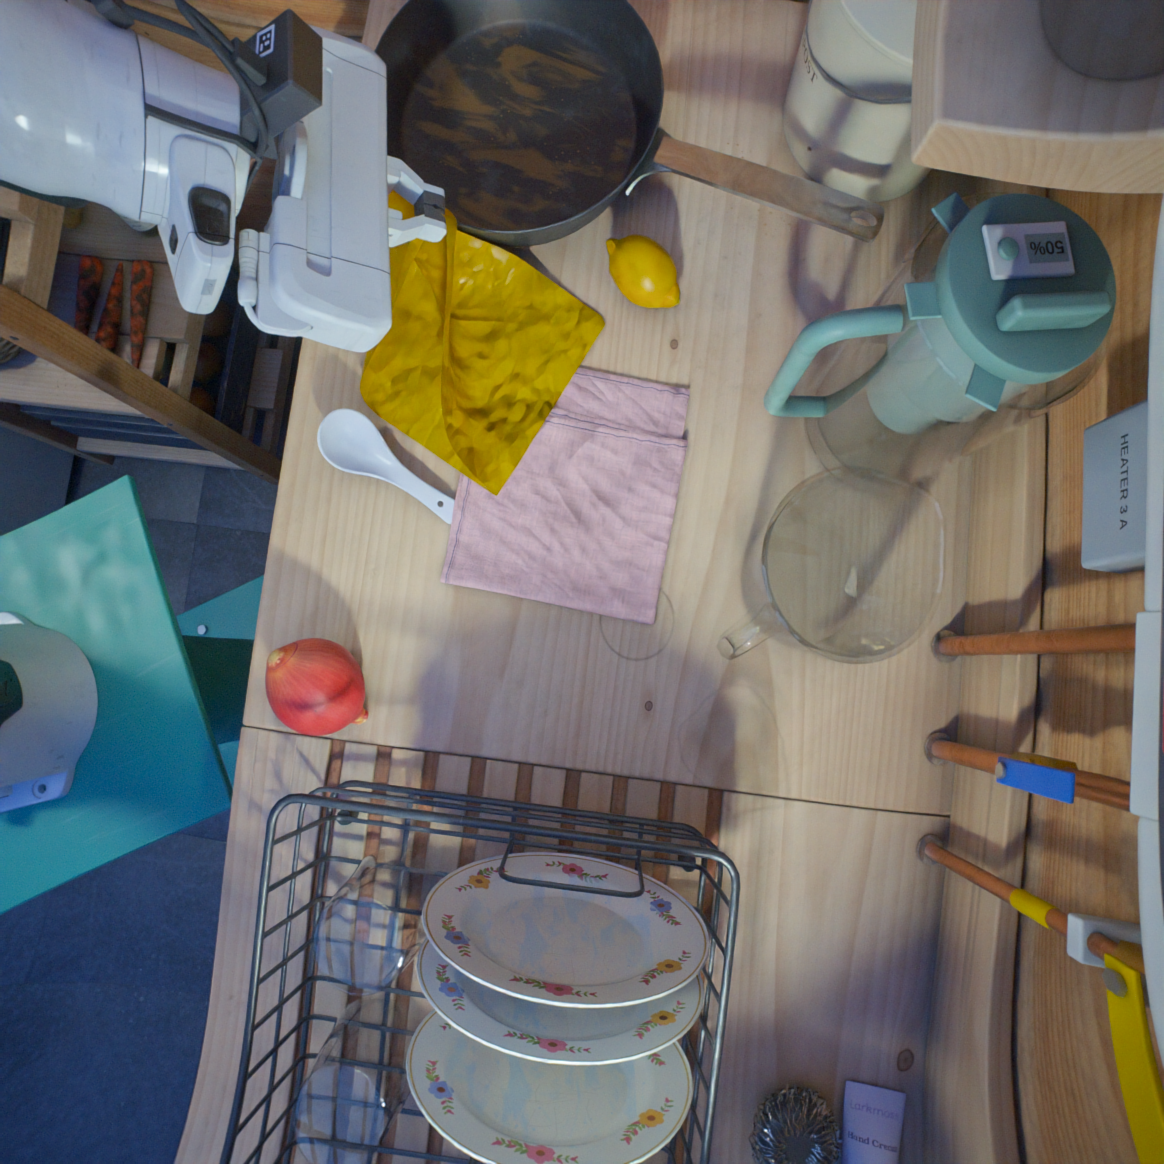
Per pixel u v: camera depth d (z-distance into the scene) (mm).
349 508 635
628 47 648
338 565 630
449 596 626
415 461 639
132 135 375
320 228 452
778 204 589
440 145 667
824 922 596
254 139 406
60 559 737
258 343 1476
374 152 478
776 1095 581
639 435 637
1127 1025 336
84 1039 1454
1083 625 488
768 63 681
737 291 655
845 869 601
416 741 613
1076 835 467
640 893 511
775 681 618
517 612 625
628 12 626
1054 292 390
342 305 450
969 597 616
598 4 642
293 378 1602
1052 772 404
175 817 709
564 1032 433
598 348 650
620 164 663
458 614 625
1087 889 450
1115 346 478
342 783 587
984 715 569
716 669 619
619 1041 415
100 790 712
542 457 634
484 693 617
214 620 1532
